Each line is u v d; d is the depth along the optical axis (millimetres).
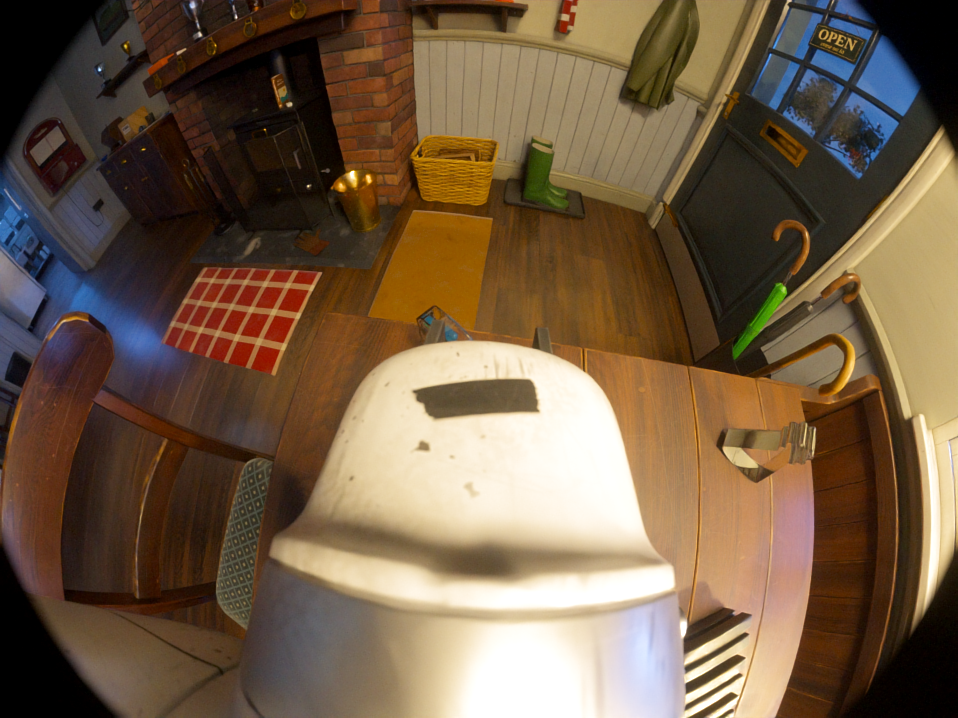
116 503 577
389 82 885
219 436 861
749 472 224
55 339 89
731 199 872
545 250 1396
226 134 1022
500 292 1250
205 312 1108
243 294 1168
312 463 215
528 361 62
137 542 185
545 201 1524
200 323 1076
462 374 57
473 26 837
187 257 1299
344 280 1235
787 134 472
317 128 1130
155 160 925
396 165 1265
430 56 998
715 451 239
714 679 93
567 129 1310
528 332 1168
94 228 1164
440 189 1441
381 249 1333
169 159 994
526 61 988
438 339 90
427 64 1041
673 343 1202
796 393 278
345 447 51
